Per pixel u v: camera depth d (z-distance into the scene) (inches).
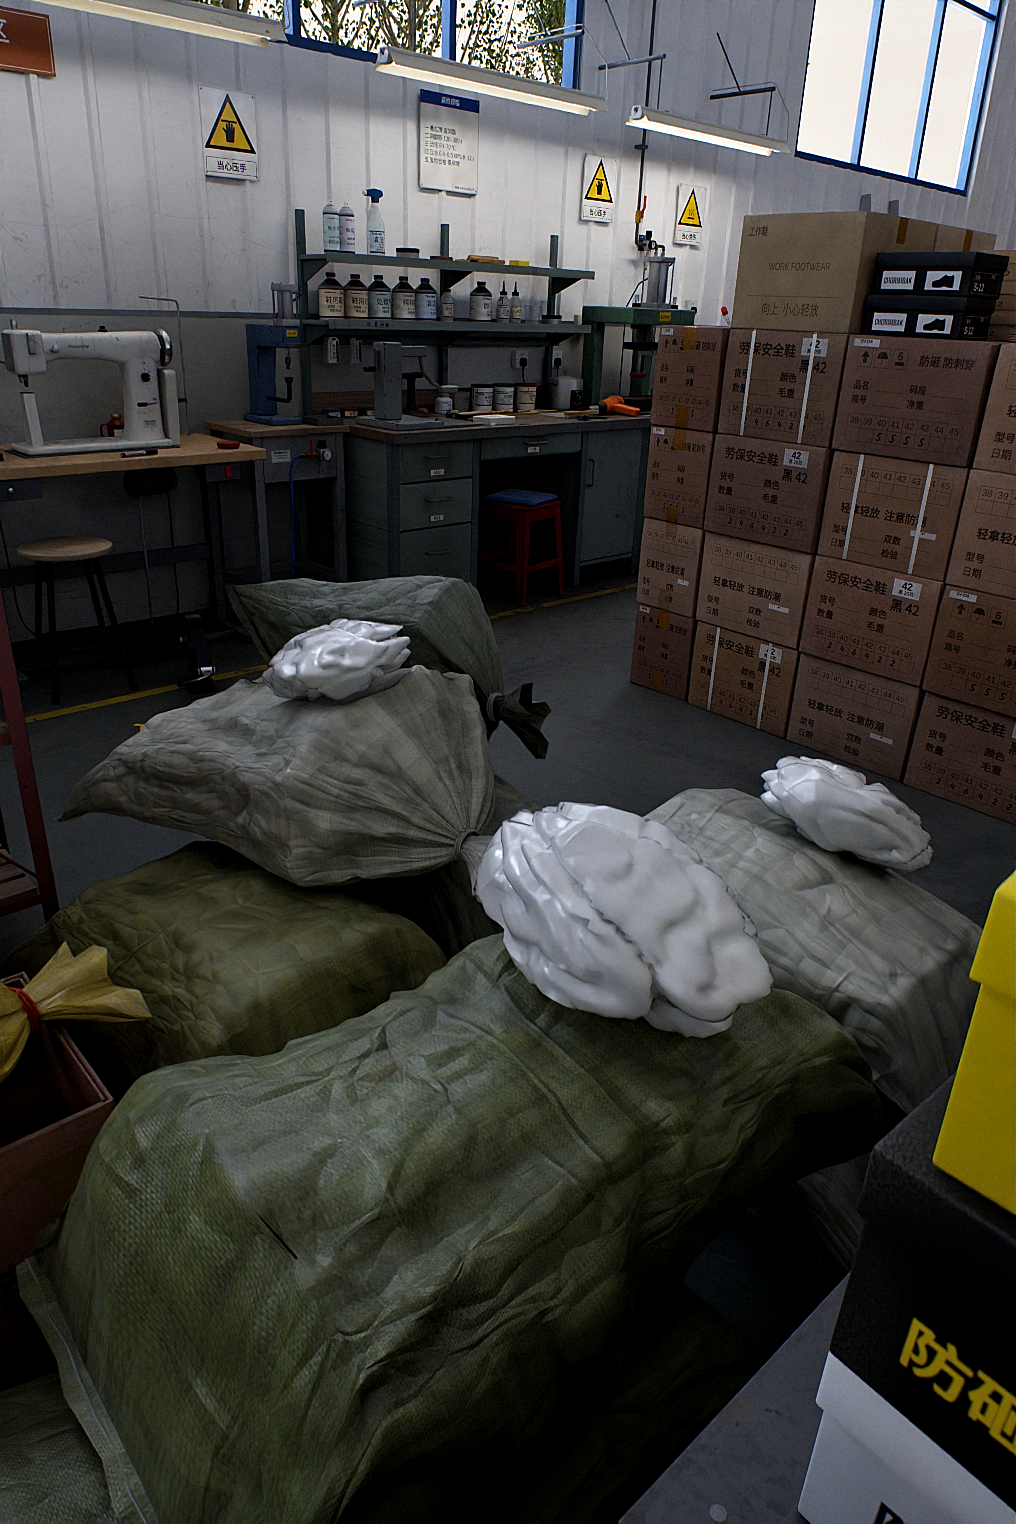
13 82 129.47
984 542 102.33
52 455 131.72
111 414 146.19
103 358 134.57
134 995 47.46
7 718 72.77
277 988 57.23
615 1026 40.88
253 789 65.29
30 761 75.01
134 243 146.23
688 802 63.75
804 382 112.92
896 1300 14.90
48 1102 53.72
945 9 259.59
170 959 61.60
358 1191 32.41
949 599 106.40
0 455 126.52
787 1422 19.87
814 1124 40.85
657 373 127.61
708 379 122.09
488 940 45.26
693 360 122.99
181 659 148.52
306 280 162.43
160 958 62.32
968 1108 13.33
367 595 80.89
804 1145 41.28
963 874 98.29
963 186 294.09
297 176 159.10
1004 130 297.04
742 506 122.99
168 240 149.28
